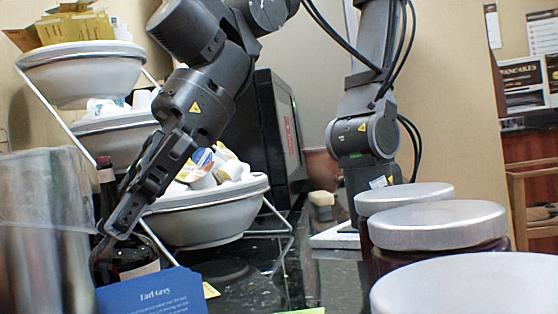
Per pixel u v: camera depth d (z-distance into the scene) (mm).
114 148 697
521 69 2699
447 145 1931
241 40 531
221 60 499
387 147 644
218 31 503
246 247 745
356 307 433
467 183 1930
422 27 1915
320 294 482
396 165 697
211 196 630
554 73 2670
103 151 705
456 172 1933
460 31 1897
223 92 485
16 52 837
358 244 626
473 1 1883
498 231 292
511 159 2595
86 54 732
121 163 717
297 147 1301
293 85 1431
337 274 538
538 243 2605
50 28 735
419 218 315
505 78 2713
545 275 182
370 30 699
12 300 462
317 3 1406
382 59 677
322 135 1429
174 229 649
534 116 2571
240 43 536
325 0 1402
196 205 625
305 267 585
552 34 3105
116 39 816
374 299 184
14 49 833
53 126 914
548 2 3099
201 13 481
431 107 1930
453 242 284
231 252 727
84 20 756
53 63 736
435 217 310
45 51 728
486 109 1903
